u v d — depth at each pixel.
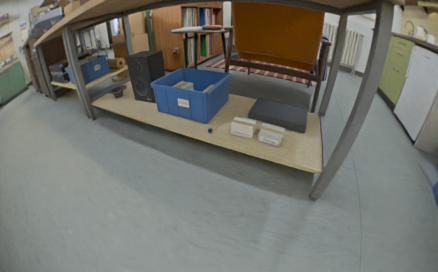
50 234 0.450
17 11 1.485
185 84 1.035
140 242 0.522
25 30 2.000
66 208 0.577
